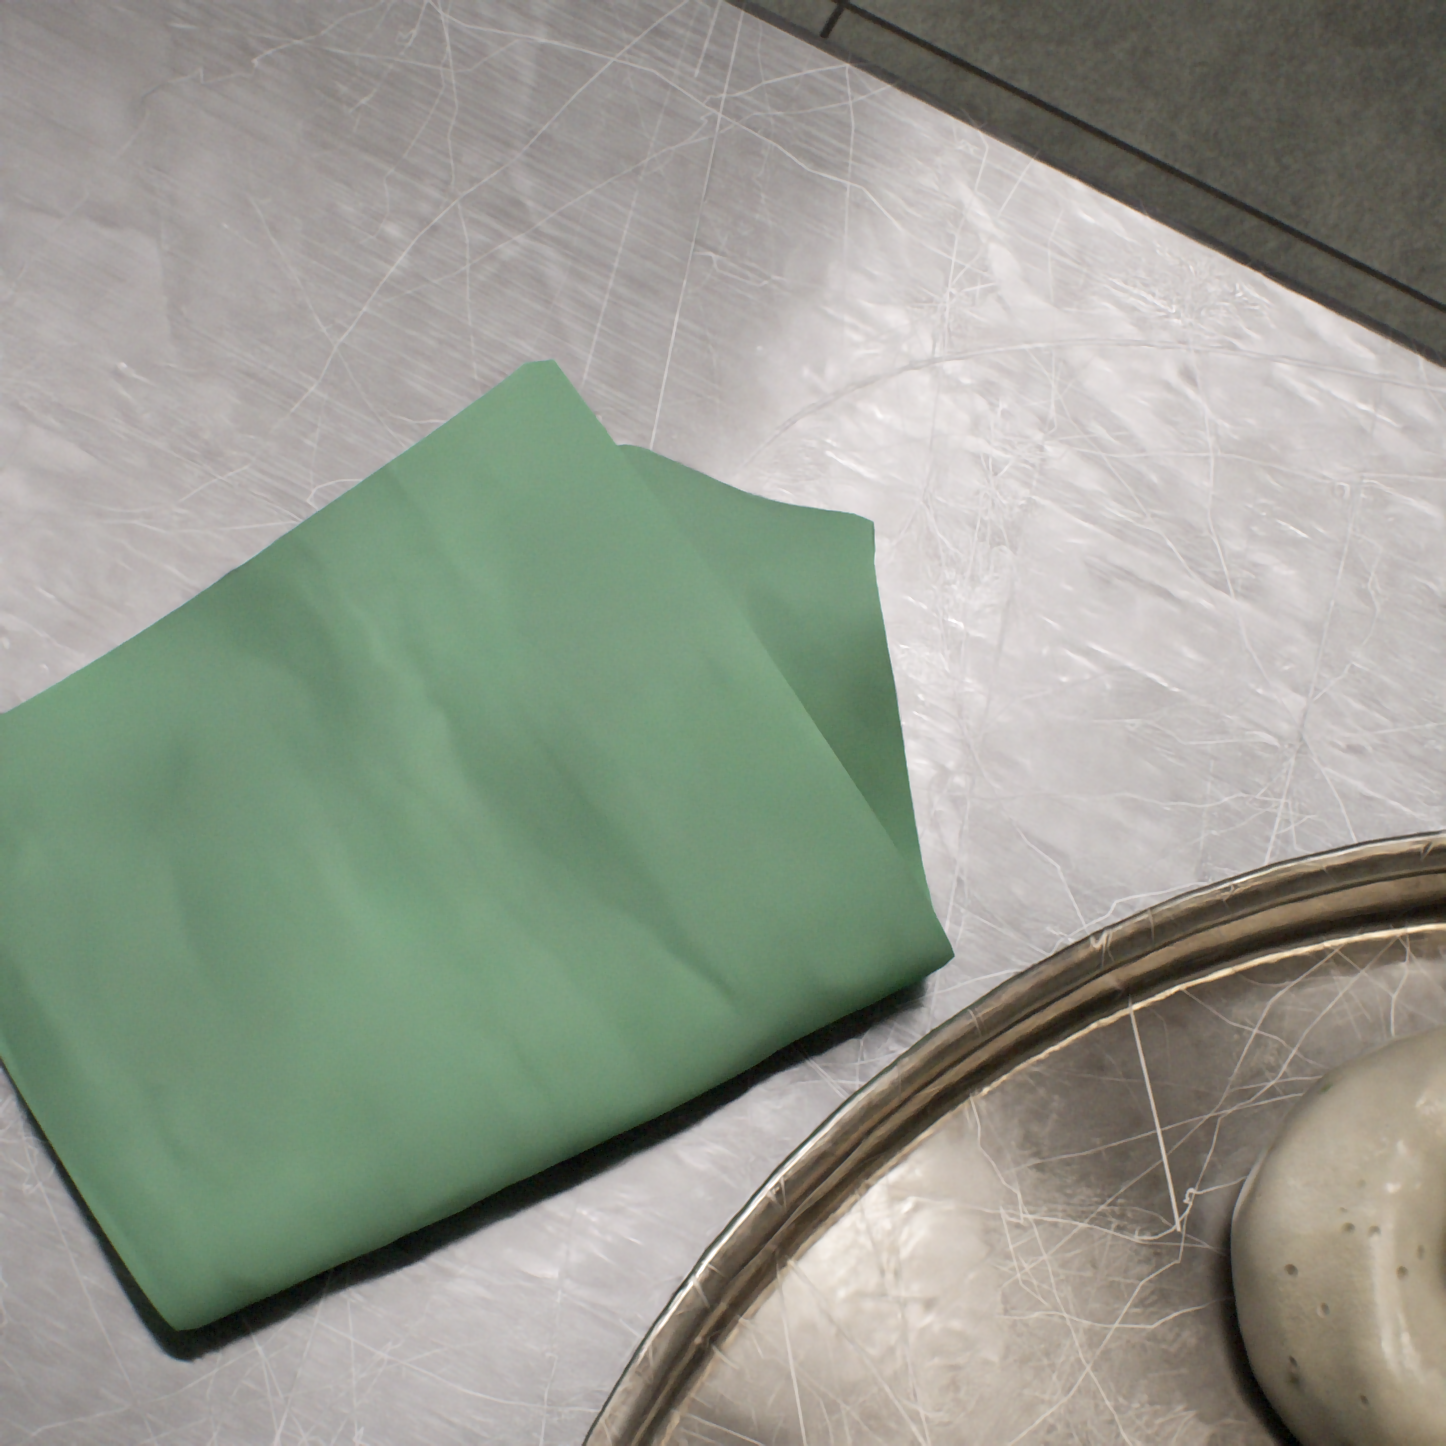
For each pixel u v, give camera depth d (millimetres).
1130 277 474
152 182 466
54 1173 421
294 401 458
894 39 1466
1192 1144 434
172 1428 412
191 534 450
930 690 452
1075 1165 431
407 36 477
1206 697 455
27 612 445
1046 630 456
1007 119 1458
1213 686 455
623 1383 397
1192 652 457
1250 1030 439
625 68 478
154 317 460
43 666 442
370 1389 416
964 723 451
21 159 466
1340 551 464
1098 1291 426
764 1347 421
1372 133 1471
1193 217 1450
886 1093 411
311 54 475
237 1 477
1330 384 472
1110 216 477
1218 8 1485
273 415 457
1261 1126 435
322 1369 416
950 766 449
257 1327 417
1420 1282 406
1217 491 465
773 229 472
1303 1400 411
